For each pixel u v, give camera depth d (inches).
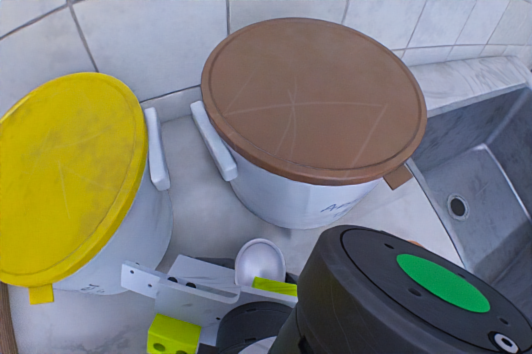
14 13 5.94
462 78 17.95
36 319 8.10
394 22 13.82
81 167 6.35
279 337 2.25
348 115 7.69
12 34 6.51
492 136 26.03
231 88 7.97
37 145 6.61
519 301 12.45
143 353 8.29
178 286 5.98
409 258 2.33
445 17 14.59
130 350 8.27
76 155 6.52
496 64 20.30
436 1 13.14
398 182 6.90
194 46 11.09
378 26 13.76
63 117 7.18
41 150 6.53
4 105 8.43
